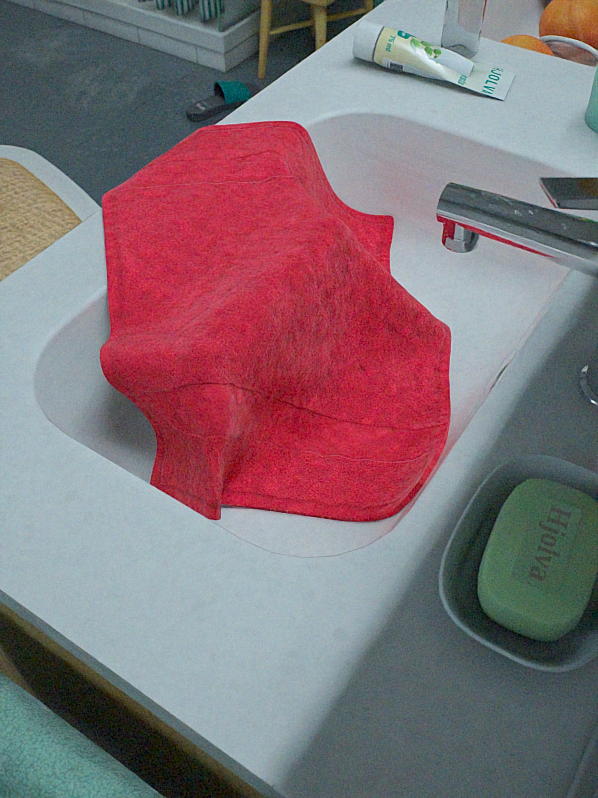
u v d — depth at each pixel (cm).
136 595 42.6
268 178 67.2
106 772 42.1
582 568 39.5
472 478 47.4
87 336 58.7
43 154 226.2
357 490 60.0
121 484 47.4
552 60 81.3
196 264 61.3
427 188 76.7
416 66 77.7
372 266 64.0
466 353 69.8
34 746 42.2
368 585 42.9
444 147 73.9
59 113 240.8
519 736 37.7
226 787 45.2
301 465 61.8
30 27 279.1
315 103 76.1
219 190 66.3
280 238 61.8
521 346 54.9
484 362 68.5
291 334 58.1
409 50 77.4
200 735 38.0
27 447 49.3
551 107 75.2
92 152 226.6
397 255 78.6
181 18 254.5
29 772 41.5
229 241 62.9
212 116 238.8
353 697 38.9
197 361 52.4
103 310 59.3
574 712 38.4
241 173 67.9
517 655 38.1
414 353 67.6
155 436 63.8
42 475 47.8
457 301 74.4
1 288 59.0
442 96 76.8
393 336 66.5
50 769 41.4
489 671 39.7
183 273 60.7
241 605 42.2
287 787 36.3
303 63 81.3
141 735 50.3
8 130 234.8
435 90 77.5
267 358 56.5
